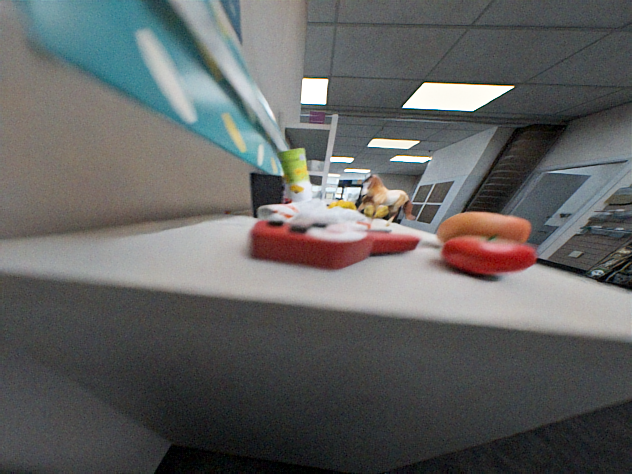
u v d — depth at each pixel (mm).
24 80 139
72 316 113
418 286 112
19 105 139
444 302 95
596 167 3645
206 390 169
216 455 430
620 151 1940
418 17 1239
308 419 189
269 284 100
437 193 3719
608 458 478
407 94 2093
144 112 232
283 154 299
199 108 149
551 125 2369
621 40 1291
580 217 2158
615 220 1894
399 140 3558
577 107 2097
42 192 157
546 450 485
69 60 73
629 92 1796
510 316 86
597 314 94
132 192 233
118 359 147
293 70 978
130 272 102
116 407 246
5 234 141
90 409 222
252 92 217
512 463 454
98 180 195
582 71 1585
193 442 353
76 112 170
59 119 160
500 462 455
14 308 115
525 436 512
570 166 2311
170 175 287
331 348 105
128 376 168
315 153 1381
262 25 527
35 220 155
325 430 207
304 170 330
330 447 256
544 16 1174
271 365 125
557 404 116
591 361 88
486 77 1739
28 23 62
